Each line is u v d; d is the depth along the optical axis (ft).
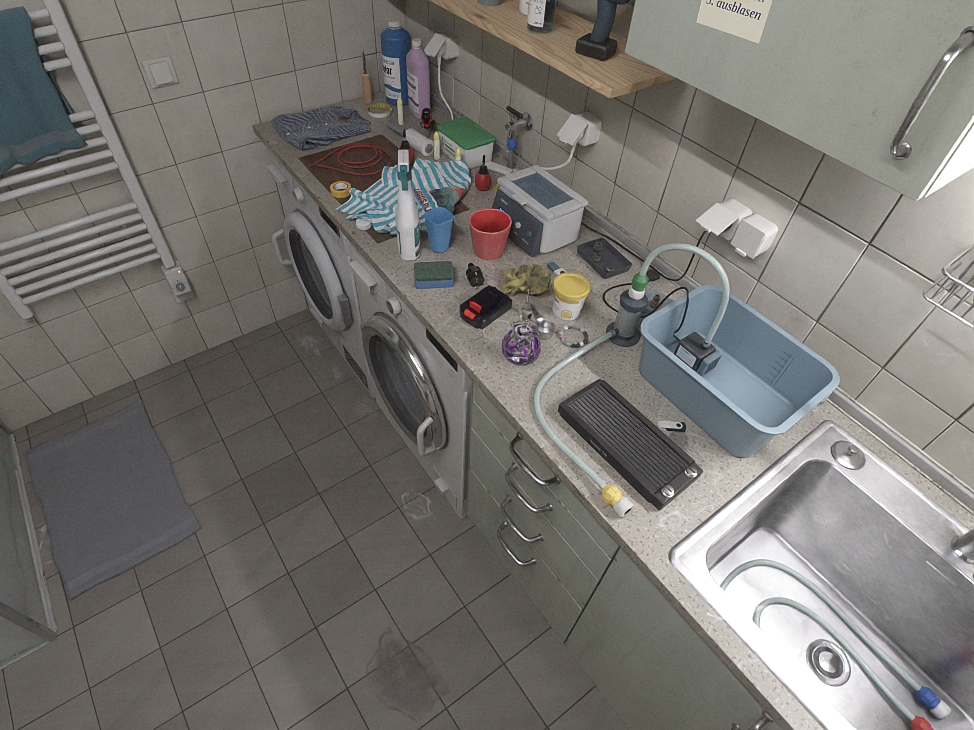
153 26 5.017
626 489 3.407
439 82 5.969
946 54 1.765
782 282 3.905
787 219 3.675
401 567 5.926
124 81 5.161
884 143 2.142
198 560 5.851
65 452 6.568
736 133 3.710
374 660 5.322
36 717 4.821
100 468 6.459
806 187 3.485
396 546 6.072
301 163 5.632
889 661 3.580
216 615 5.507
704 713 3.486
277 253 6.914
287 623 5.496
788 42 2.270
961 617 3.235
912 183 2.120
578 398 3.737
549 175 4.907
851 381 3.783
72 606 5.466
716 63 2.568
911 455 3.587
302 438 6.902
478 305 4.192
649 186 4.524
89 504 6.163
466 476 5.570
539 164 5.542
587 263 4.801
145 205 5.757
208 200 6.406
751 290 4.148
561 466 3.491
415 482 6.588
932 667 3.525
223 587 5.686
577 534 3.911
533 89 5.144
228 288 7.323
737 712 3.149
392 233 4.834
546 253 4.862
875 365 3.594
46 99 4.614
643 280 3.811
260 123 6.143
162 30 5.080
